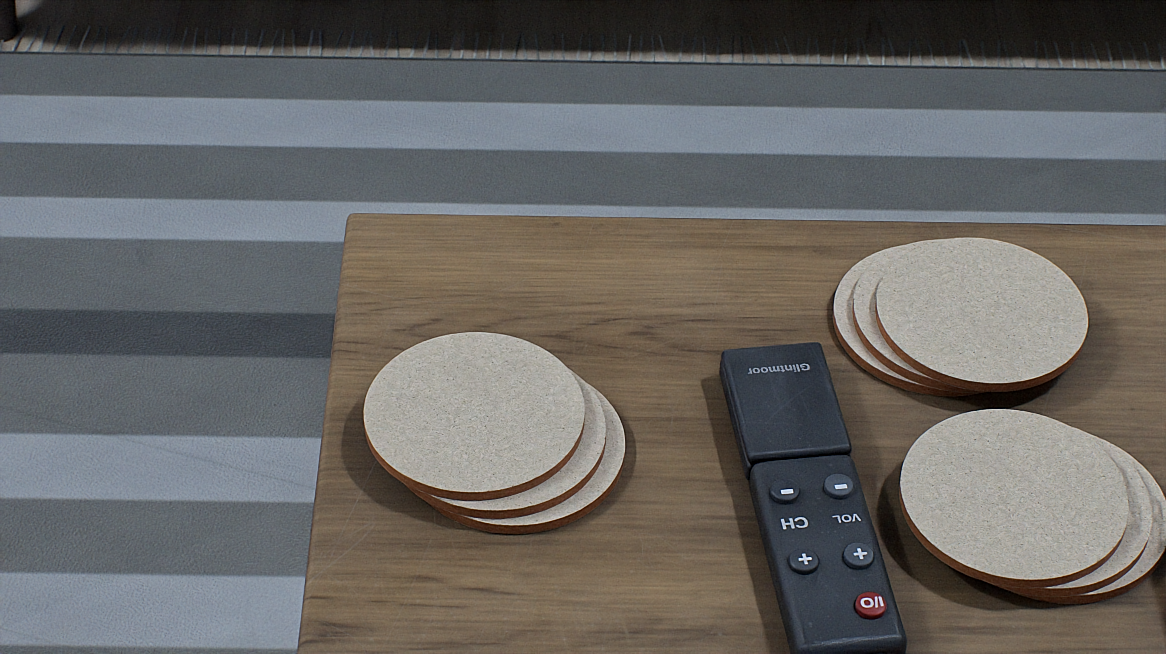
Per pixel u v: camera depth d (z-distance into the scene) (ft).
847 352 3.640
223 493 5.379
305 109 6.387
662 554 3.343
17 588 5.168
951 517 3.323
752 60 6.601
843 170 6.238
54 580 5.186
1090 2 6.824
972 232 3.850
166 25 6.675
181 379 5.640
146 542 5.269
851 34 6.695
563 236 3.827
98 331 5.753
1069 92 6.493
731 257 3.797
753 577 3.315
